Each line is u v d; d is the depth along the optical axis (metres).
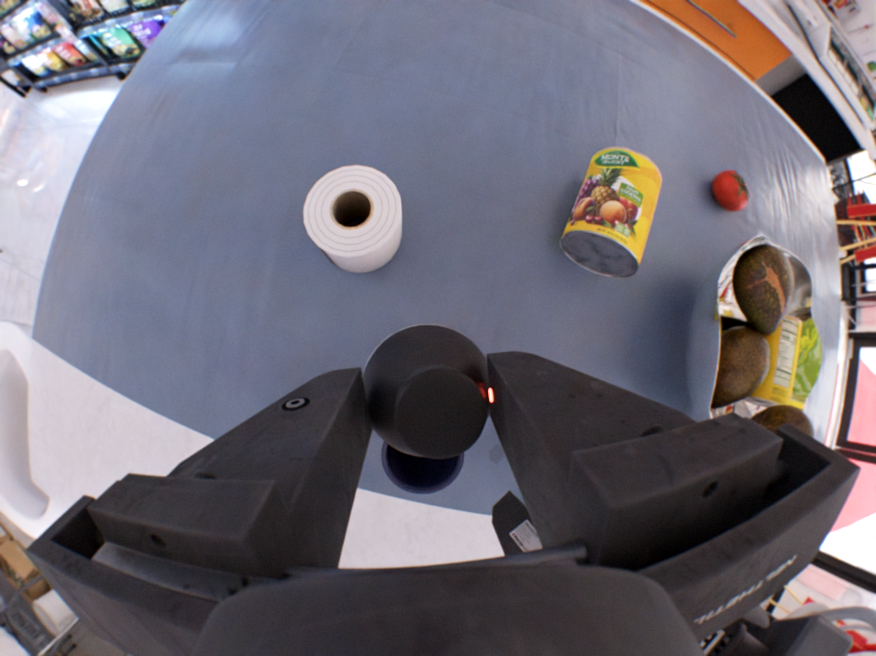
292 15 0.295
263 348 0.284
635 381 0.322
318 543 0.053
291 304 0.288
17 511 0.346
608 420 0.064
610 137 0.331
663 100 0.347
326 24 0.300
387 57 0.306
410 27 0.311
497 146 0.314
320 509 0.058
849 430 1.240
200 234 0.279
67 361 0.252
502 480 0.303
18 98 0.790
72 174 0.903
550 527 0.056
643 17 0.357
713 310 0.237
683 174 0.342
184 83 0.278
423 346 0.115
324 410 0.083
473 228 0.308
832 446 1.353
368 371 0.121
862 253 0.871
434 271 0.303
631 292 0.325
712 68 0.371
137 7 0.545
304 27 0.297
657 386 0.325
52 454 0.241
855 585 0.644
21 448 0.496
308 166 0.294
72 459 0.247
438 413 0.089
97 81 0.912
